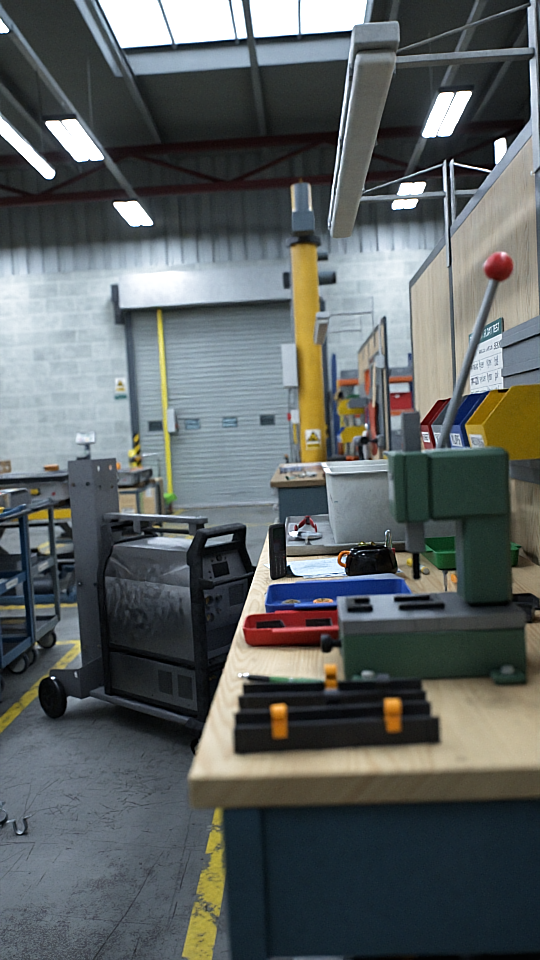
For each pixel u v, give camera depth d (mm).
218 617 3164
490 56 1725
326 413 12882
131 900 2167
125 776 2965
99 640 3628
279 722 853
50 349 13110
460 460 1082
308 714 902
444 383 3052
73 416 13173
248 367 12921
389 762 818
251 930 820
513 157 1951
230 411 12986
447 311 2917
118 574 3377
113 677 3458
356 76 1624
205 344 12926
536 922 811
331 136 11577
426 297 3371
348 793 804
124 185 11020
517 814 804
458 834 808
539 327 1767
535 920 811
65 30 8634
